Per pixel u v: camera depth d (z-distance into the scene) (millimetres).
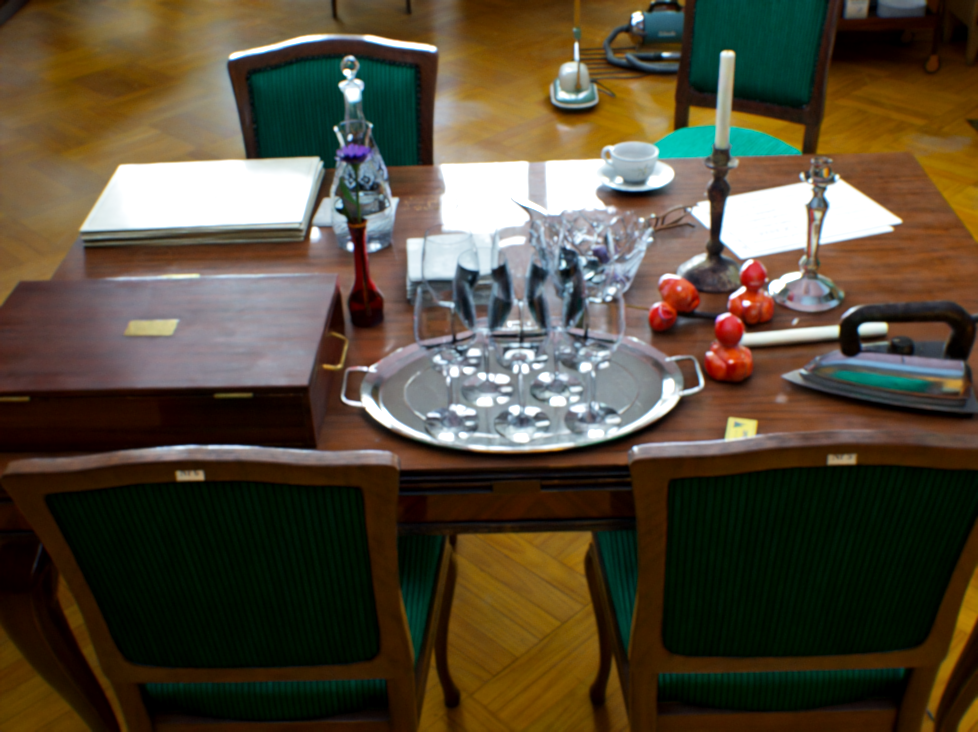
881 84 4903
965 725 2144
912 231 2099
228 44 5682
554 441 1611
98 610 1497
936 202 2193
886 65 5095
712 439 1608
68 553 1419
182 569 1423
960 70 5013
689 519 1367
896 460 1286
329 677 1584
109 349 1666
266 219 2154
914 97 4767
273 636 1513
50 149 4648
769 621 1490
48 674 1852
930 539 1389
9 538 1714
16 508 1693
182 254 2130
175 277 1839
